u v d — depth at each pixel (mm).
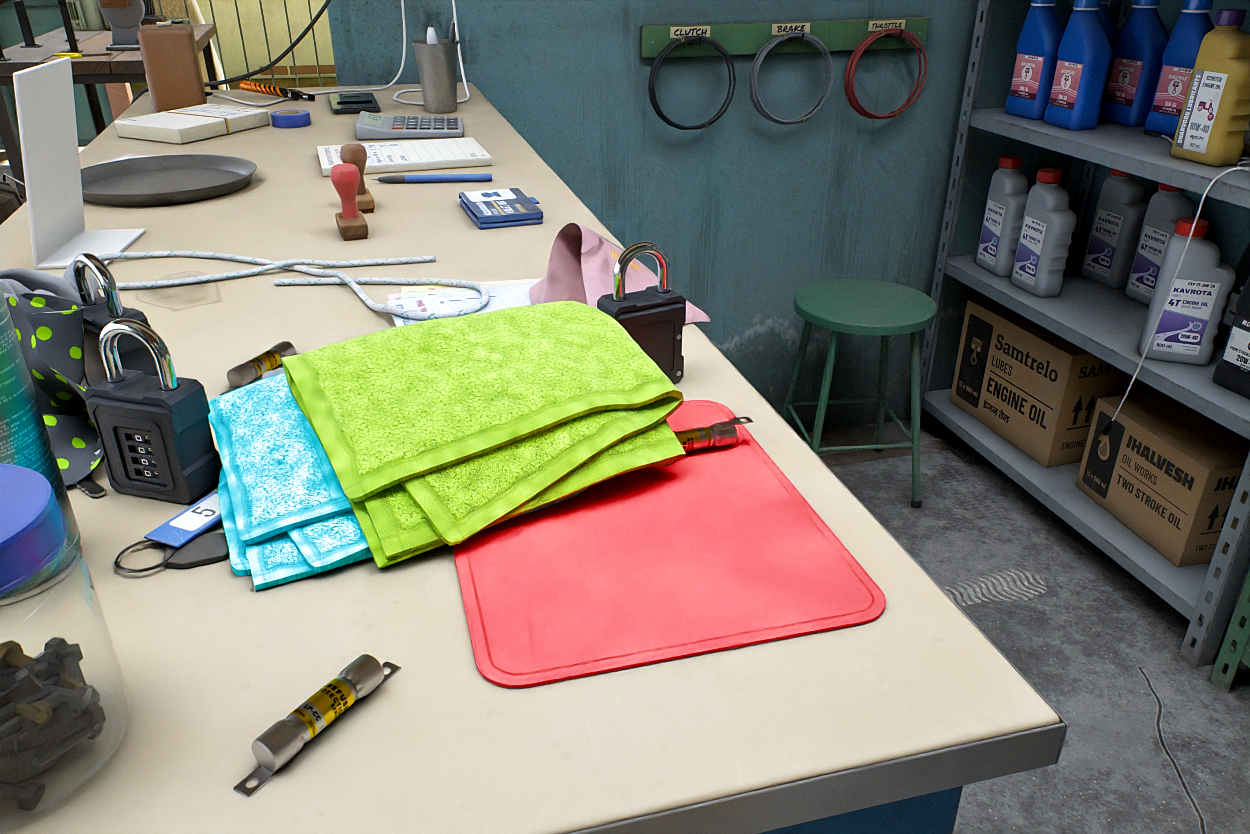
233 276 811
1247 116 1591
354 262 841
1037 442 2133
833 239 2250
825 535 466
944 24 2087
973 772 360
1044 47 1965
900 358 2455
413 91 1736
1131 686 1656
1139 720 1586
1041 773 1486
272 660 391
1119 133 1887
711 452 540
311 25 1705
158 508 493
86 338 575
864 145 2164
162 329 712
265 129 1412
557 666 384
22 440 408
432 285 794
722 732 355
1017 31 2140
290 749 337
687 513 484
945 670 385
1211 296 1670
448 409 480
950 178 2211
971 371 2322
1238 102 1575
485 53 1865
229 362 658
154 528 477
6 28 4977
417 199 1053
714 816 332
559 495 477
